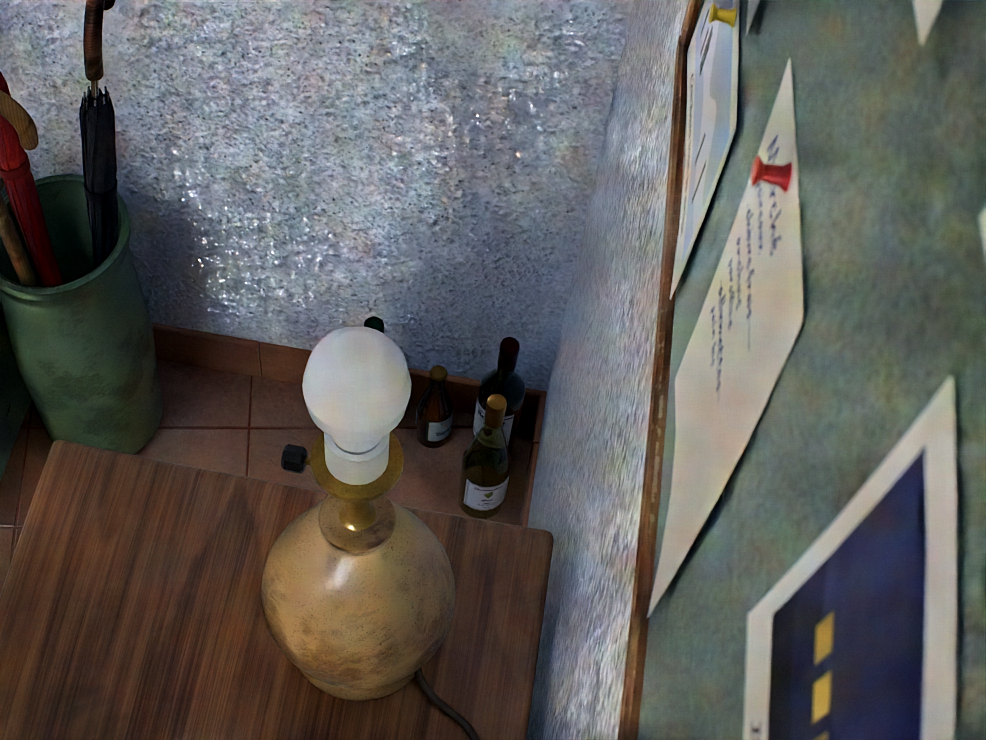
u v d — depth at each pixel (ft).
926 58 0.687
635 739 1.332
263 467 6.775
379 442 2.403
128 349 6.017
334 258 6.217
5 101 4.195
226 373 7.107
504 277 6.164
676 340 1.613
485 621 3.225
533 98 5.188
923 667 0.529
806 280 0.925
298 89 5.309
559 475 4.360
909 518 0.590
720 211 1.414
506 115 5.288
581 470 3.384
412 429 7.025
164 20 5.055
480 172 5.591
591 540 2.733
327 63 5.167
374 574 2.623
